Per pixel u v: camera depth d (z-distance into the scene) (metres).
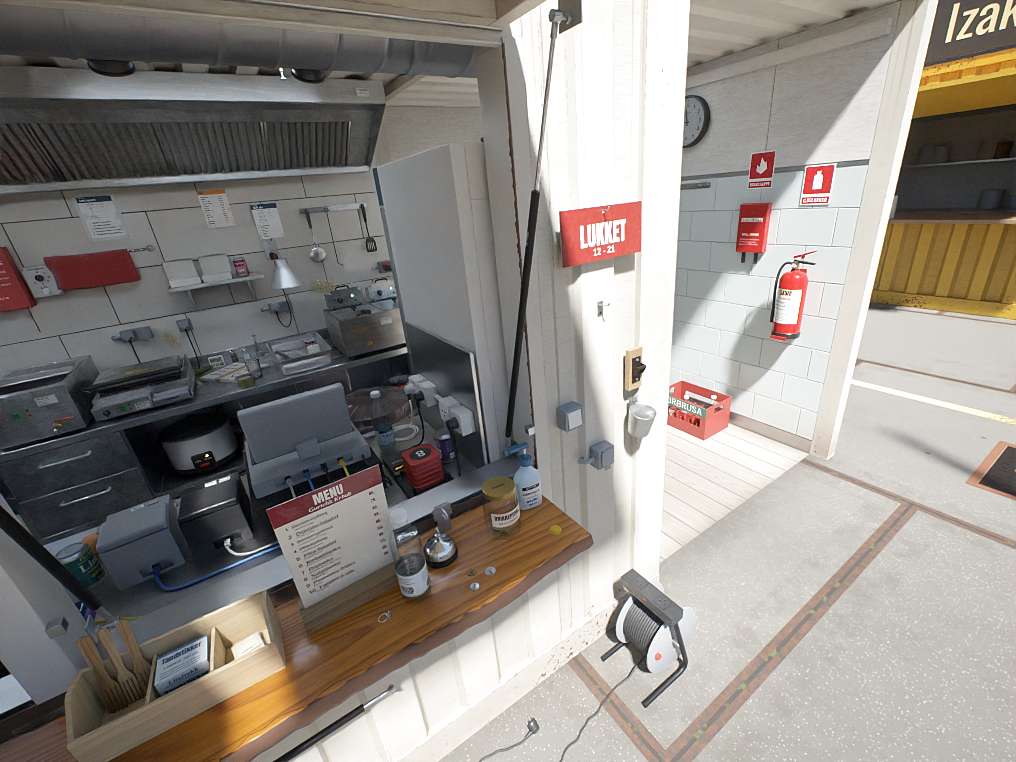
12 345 2.368
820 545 2.157
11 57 1.633
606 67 1.079
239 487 1.273
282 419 1.247
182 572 1.137
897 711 1.481
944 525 2.201
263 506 1.201
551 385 1.302
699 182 2.939
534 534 1.109
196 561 1.169
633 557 1.799
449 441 1.458
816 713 1.498
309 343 2.786
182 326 2.679
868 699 1.522
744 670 1.649
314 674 0.823
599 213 1.174
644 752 1.440
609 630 1.846
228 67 2.034
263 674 0.819
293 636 0.902
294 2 0.702
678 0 1.137
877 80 2.066
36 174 2.149
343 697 0.800
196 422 2.527
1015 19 4.124
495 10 0.845
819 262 2.485
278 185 2.828
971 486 2.437
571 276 1.227
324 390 1.282
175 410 2.274
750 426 3.142
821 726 1.462
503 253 1.145
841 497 2.451
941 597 1.846
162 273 2.631
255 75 2.105
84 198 2.360
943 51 4.560
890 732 1.428
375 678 0.827
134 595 1.079
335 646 0.873
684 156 2.975
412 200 1.322
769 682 1.602
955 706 1.478
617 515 1.684
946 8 4.459
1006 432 2.867
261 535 1.242
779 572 2.034
